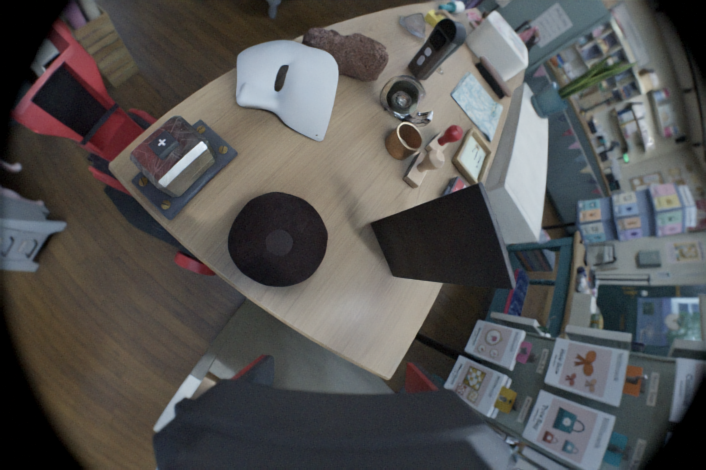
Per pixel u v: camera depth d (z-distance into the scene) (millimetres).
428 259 206
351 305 257
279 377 318
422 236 200
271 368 106
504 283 136
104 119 220
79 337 511
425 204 180
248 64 204
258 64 204
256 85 215
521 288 1482
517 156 490
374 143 309
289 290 229
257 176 231
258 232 171
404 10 435
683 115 1314
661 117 1560
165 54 839
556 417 264
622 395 209
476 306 1586
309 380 382
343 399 58
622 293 1811
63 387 398
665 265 1427
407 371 119
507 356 451
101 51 495
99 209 650
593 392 240
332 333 241
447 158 378
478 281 158
